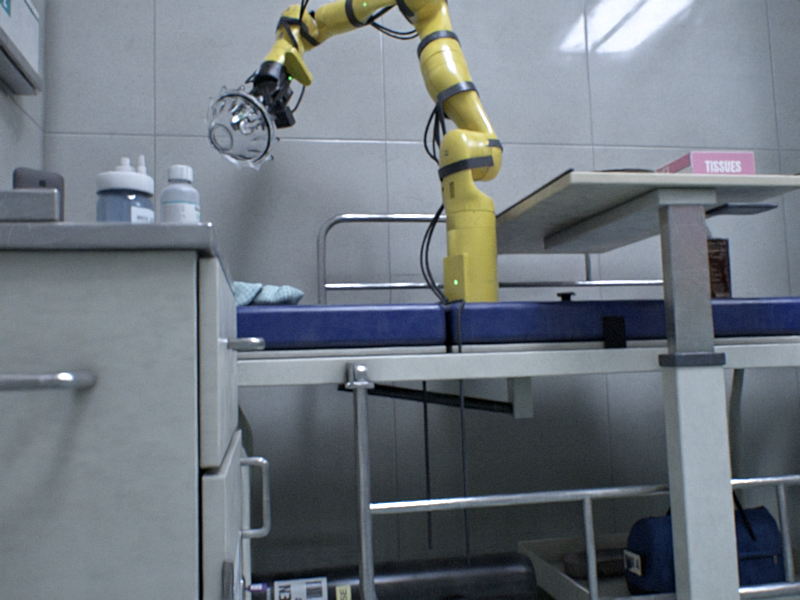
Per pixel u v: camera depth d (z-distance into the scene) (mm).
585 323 1222
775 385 2115
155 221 1847
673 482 1113
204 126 1892
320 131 1946
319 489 1857
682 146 2135
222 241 1872
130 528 549
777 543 1426
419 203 1976
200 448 570
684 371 1103
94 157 1835
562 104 2079
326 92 1959
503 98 2048
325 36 1662
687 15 2179
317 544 1843
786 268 2158
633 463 2015
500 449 1951
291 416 1862
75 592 538
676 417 1103
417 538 1889
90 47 1859
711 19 2193
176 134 1877
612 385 2025
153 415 560
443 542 1900
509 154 2036
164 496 556
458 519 1913
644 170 1150
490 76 2048
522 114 2054
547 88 2075
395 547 1877
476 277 1300
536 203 1222
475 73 2040
